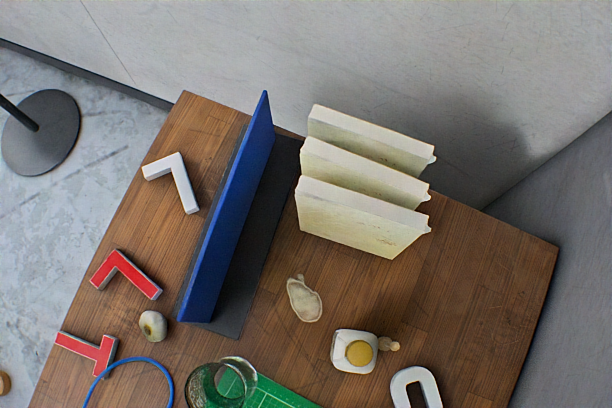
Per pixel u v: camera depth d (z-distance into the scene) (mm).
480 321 669
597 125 734
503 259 694
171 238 699
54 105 1714
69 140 1683
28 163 1651
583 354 515
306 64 1016
